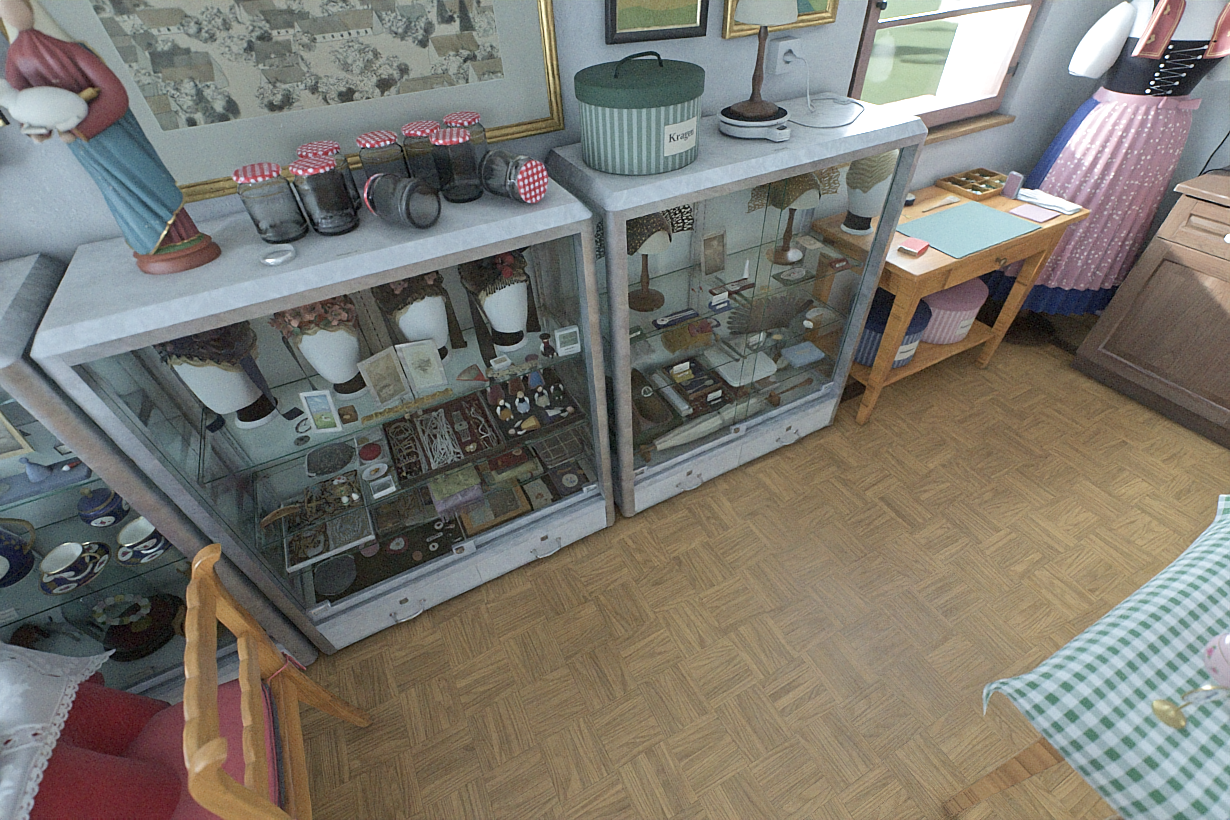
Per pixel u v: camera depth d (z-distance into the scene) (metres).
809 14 1.584
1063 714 0.846
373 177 1.102
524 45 1.297
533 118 1.406
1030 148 2.518
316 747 1.519
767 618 1.739
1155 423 2.290
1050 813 1.346
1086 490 2.053
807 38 1.649
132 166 0.919
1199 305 2.061
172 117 1.085
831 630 1.702
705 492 2.119
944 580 1.810
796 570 1.858
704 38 1.503
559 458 1.780
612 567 1.895
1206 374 2.114
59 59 0.817
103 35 0.978
